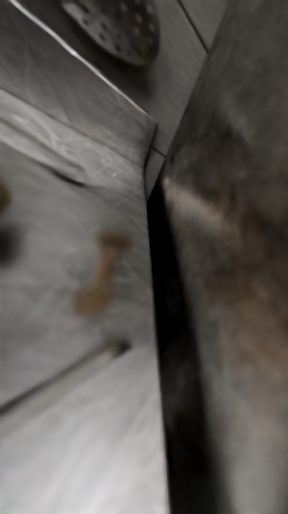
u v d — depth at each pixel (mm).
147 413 98
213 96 151
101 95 174
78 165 141
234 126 119
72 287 105
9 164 117
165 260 188
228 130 124
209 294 115
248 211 97
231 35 140
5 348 74
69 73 154
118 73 177
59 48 141
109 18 130
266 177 90
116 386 94
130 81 186
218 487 87
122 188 191
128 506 75
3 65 137
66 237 118
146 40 148
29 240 102
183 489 109
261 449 72
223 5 170
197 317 123
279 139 86
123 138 212
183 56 187
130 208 183
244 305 90
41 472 65
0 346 73
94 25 131
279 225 80
